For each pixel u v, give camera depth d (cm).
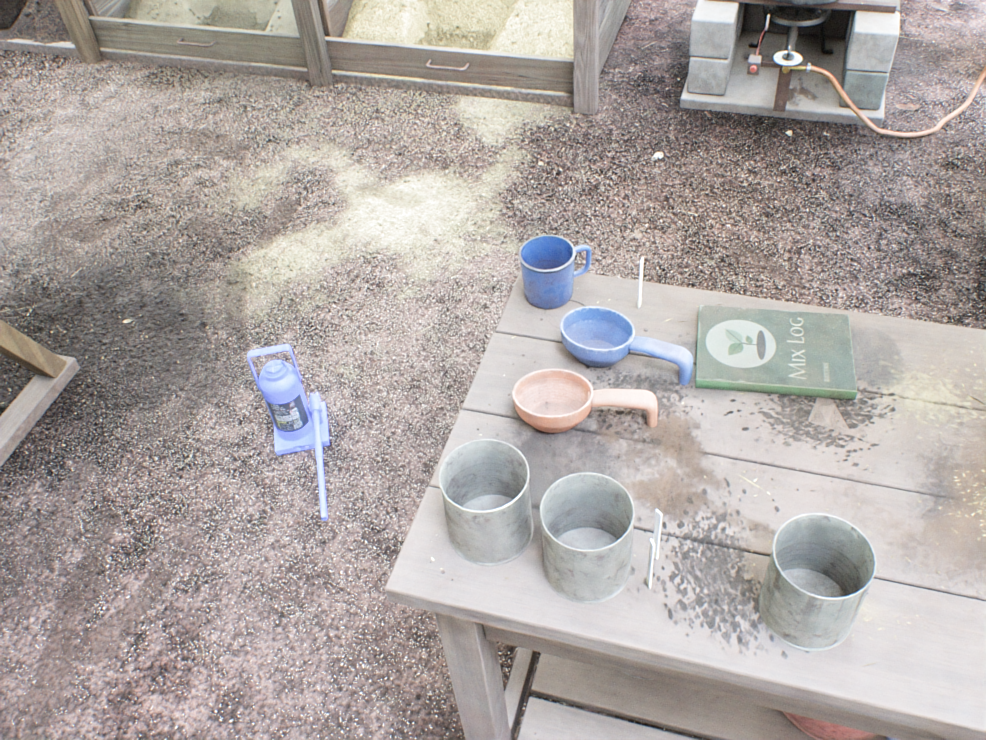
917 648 101.2
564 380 126.1
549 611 107.0
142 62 366.4
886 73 296.3
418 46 329.0
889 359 129.7
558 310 140.6
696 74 314.1
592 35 300.5
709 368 128.5
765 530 112.3
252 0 371.6
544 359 133.9
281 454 228.7
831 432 121.6
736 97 316.7
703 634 103.9
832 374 126.3
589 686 163.3
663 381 129.5
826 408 124.4
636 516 115.0
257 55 350.3
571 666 166.0
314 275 273.5
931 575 107.0
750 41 341.2
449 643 122.8
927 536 110.4
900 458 118.3
